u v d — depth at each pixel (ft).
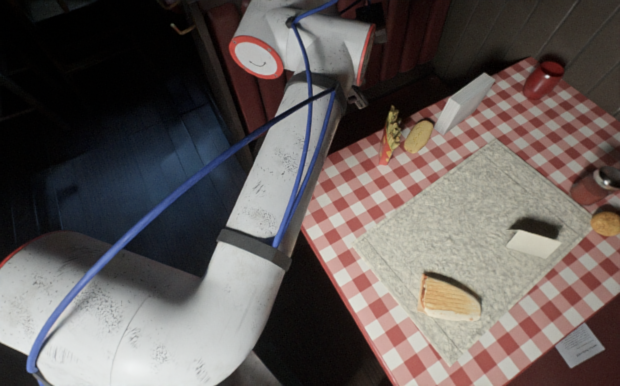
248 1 2.697
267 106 3.646
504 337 2.149
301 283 4.744
